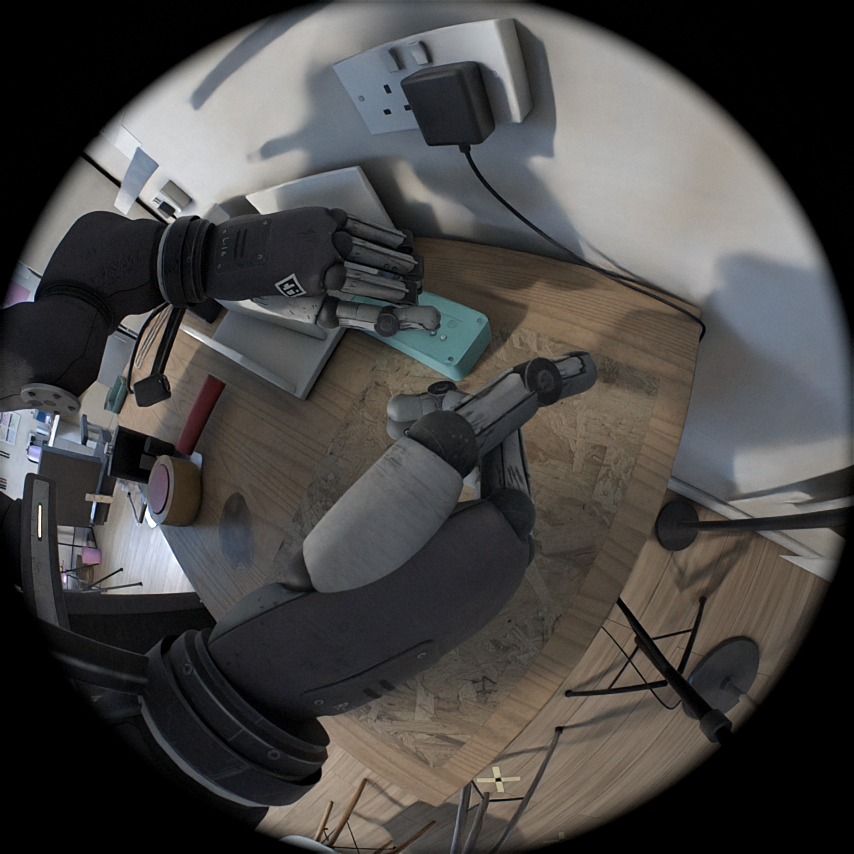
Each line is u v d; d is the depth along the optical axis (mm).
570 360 108
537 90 132
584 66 94
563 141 169
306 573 70
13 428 1149
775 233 104
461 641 83
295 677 54
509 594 86
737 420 334
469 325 268
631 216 201
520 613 212
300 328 342
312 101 201
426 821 574
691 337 221
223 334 446
